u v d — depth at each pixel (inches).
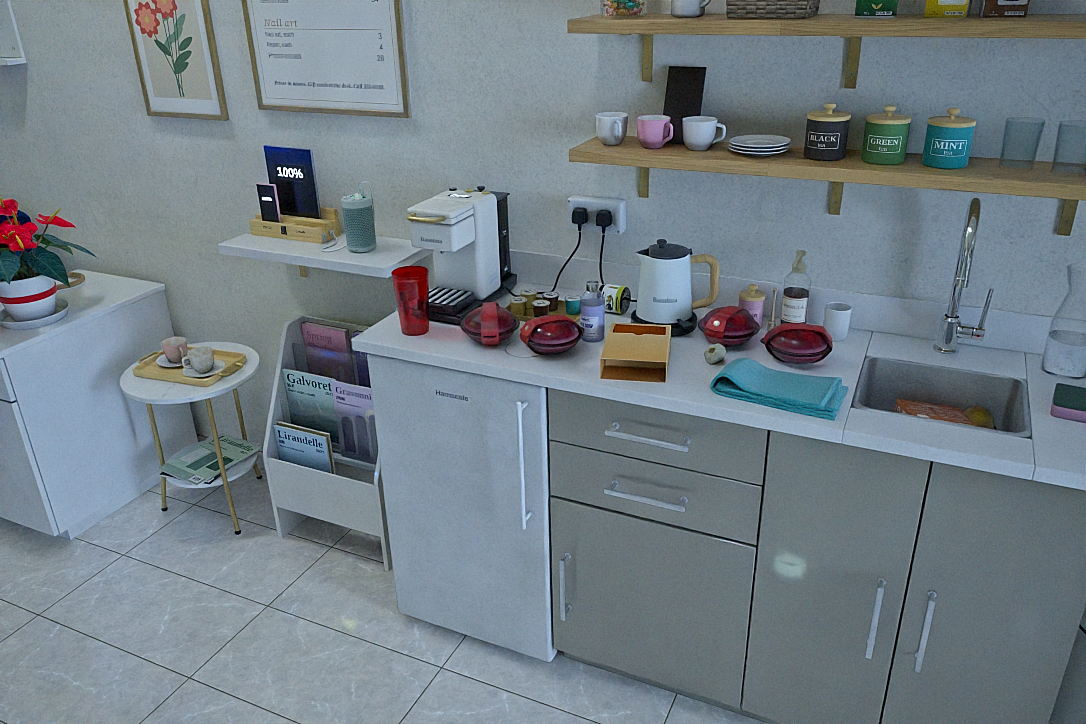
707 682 80.65
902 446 62.24
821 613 72.12
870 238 77.24
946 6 63.83
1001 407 71.91
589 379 72.48
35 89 116.50
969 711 69.71
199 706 86.85
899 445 62.31
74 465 110.31
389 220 99.56
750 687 78.64
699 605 77.41
